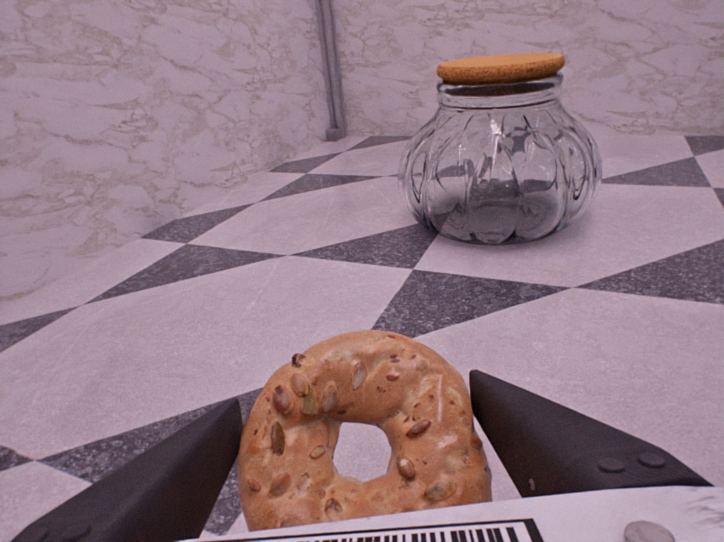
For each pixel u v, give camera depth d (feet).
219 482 0.454
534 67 1.536
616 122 3.011
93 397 1.214
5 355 1.423
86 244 1.962
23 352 1.429
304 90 3.308
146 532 0.309
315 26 3.340
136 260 1.966
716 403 1.011
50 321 1.580
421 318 1.398
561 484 0.304
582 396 1.064
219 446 0.465
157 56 2.171
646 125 2.955
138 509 0.311
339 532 0.221
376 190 2.498
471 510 0.228
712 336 1.207
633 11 2.712
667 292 1.402
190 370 1.277
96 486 0.339
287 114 3.156
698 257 1.569
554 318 1.338
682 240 1.686
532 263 1.635
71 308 1.647
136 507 0.312
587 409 1.029
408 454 0.485
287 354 1.301
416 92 3.412
